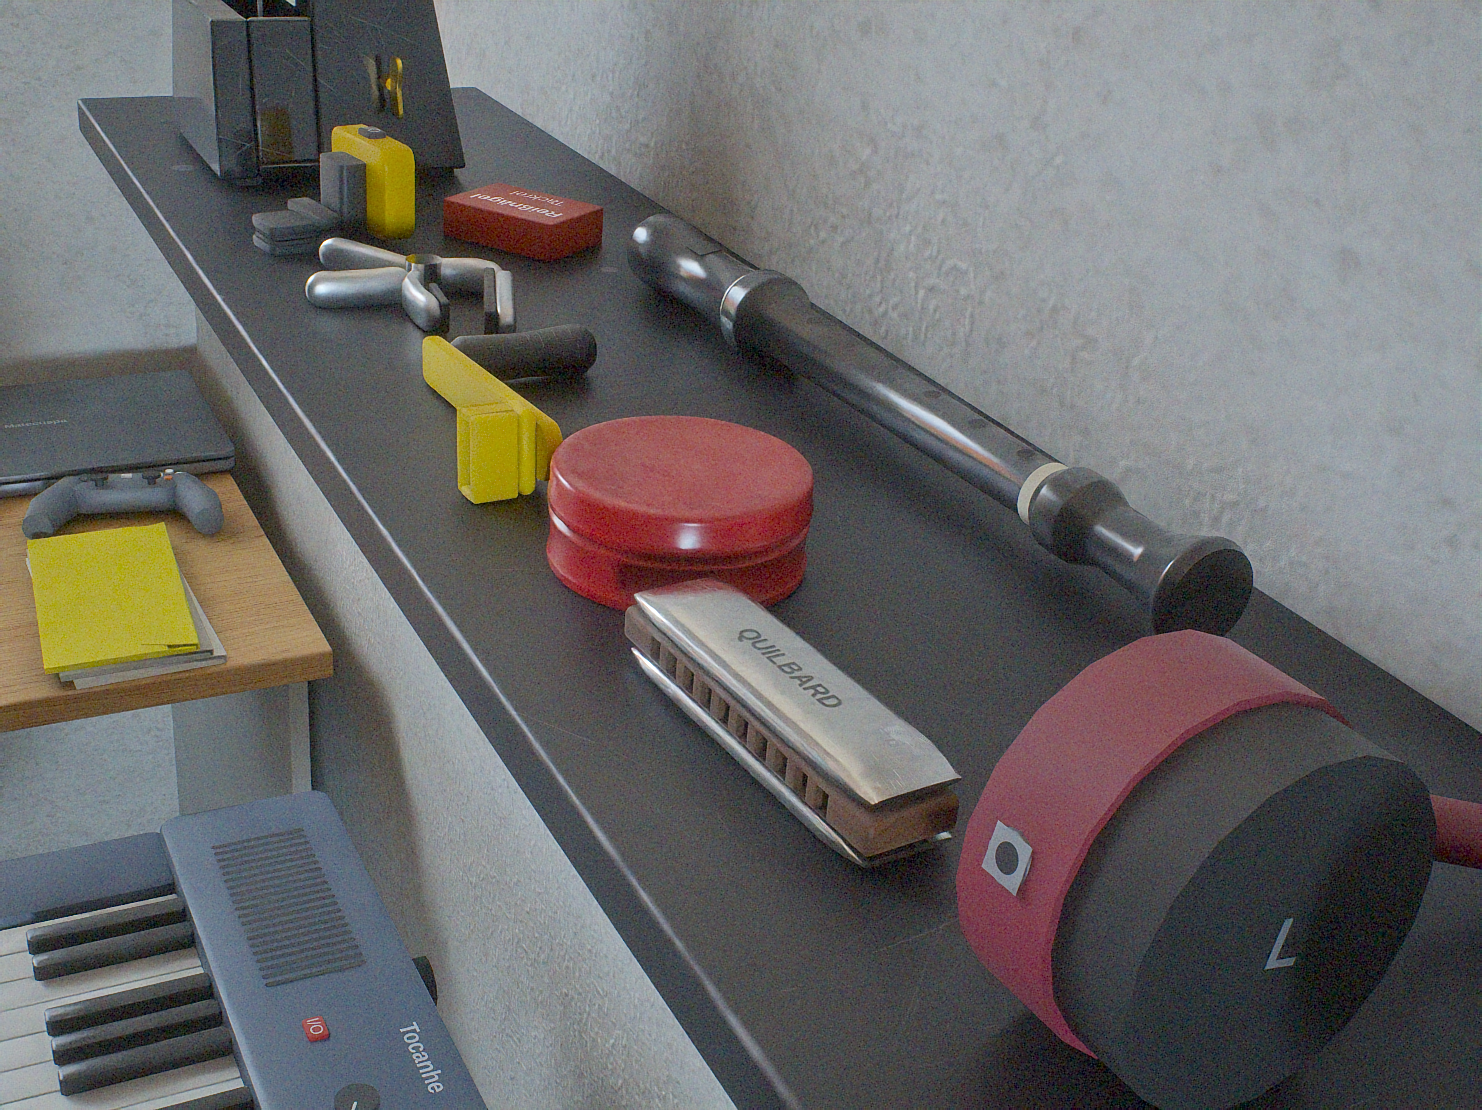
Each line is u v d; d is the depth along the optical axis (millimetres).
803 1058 311
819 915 348
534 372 593
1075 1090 309
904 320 646
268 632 1400
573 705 412
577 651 435
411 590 469
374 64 797
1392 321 443
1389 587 456
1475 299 419
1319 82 453
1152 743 283
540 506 509
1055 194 557
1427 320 433
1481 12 406
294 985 949
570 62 891
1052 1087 309
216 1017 932
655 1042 972
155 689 1328
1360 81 441
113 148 835
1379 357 448
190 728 1930
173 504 1563
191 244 708
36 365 1860
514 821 1144
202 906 1003
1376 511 456
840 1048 314
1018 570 495
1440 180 423
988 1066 313
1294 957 294
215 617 1415
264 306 647
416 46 804
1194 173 499
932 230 621
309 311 646
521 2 939
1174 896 269
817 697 382
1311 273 465
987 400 606
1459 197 419
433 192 804
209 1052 911
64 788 2081
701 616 412
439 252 722
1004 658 448
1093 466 559
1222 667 298
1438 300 429
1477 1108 312
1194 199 501
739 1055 317
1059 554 487
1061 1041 320
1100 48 528
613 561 451
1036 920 288
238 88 773
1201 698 289
